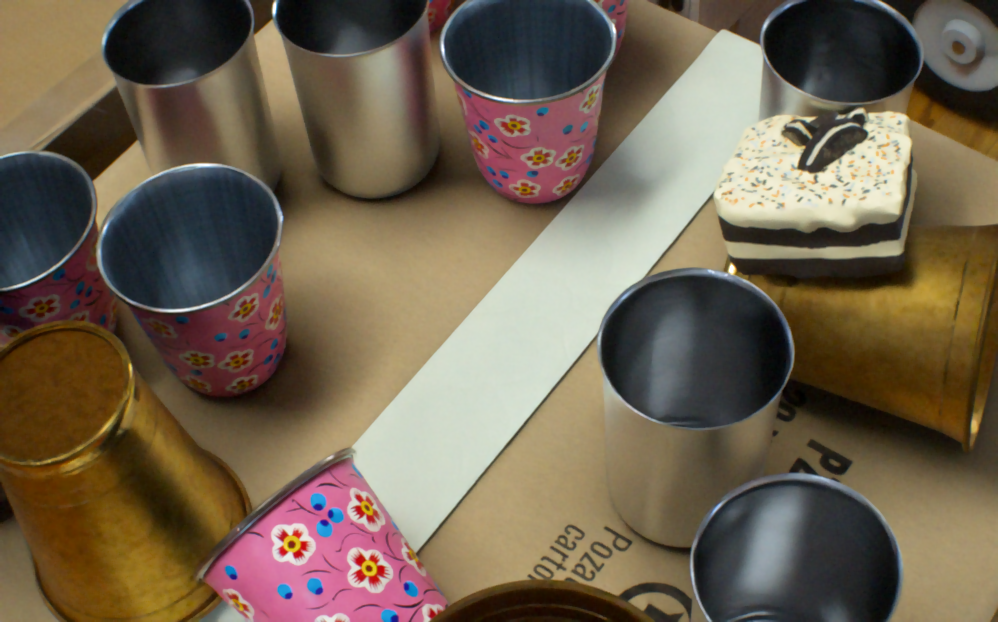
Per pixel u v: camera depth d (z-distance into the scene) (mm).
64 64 935
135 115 687
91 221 635
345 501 561
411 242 738
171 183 653
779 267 605
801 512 539
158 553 585
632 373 619
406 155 731
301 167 772
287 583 546
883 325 601
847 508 522
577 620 502
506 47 736
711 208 743
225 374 660
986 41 1378
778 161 607
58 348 564
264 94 714
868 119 615
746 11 1419
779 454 655
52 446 535
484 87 745
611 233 734
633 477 589
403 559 566
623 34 789
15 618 625
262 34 836
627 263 722
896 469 647
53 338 568
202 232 679
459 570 630
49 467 529
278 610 550
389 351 700
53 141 900
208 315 614
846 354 614
